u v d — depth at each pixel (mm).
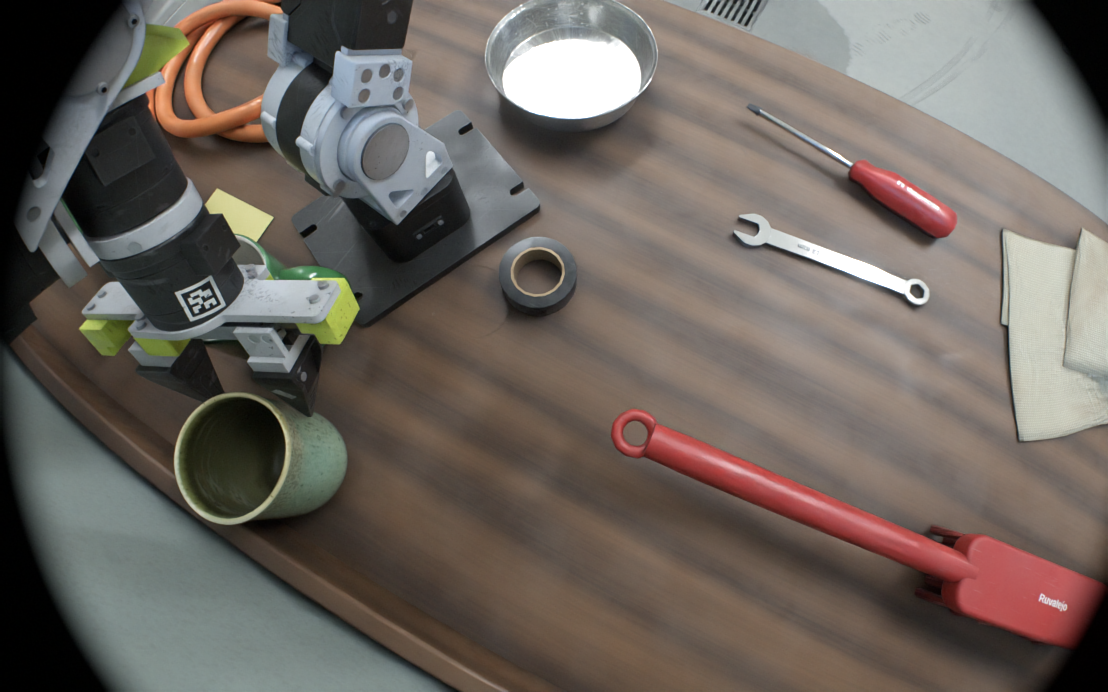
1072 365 380
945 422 379
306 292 254
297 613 304
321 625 306
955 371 389
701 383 389
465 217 409
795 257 414
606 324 401
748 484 310
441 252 408
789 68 464
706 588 352
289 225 426
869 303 404
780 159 438
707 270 412
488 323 402
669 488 370
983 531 358
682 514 365
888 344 395
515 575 356
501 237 420
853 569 354
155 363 270
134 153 177
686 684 336
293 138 269
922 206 397
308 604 323
